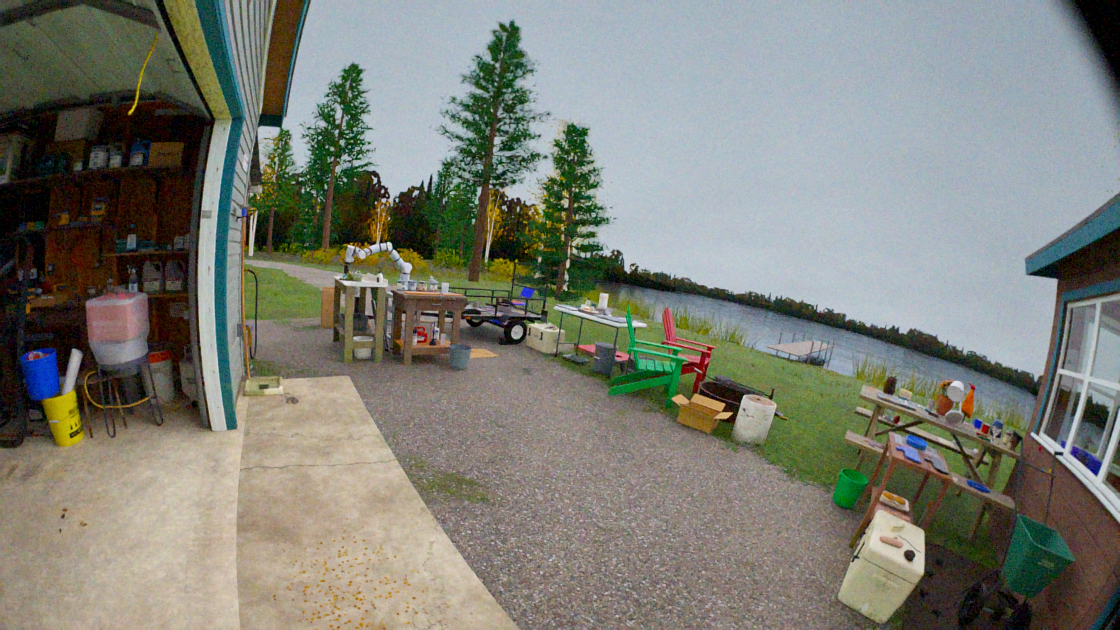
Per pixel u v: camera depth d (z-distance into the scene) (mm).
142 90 1119
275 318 5594
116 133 1559
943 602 769
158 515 1157
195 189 1647
